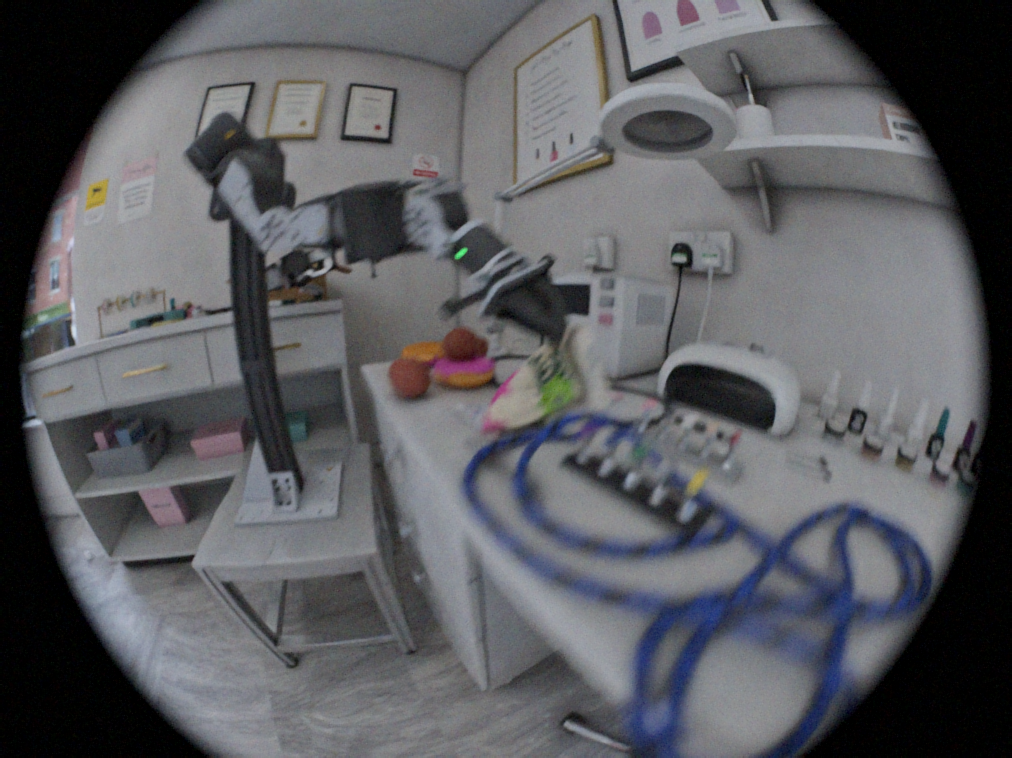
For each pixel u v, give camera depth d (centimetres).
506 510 20.6
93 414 47.4
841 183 24.2
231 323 60.6
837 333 34.2
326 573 43.0
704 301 57.9
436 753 31.5
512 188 54.9
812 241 34.8
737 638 8.7
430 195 27.6
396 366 40.2
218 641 40.9
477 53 102.1
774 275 43.3
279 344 71.7
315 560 41.3
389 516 115.0
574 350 29.0
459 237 28.3
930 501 8.7
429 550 44.5
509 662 45.1
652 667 8.6
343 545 45.9
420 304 147.9
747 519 17.0
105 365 36.8
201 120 56.6
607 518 19.4
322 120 92.4
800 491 18.4
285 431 54.2
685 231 57.7
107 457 42.9
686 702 6.4
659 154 34.8
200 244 79.5
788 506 17.1
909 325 20.7
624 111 25.5
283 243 28.6
